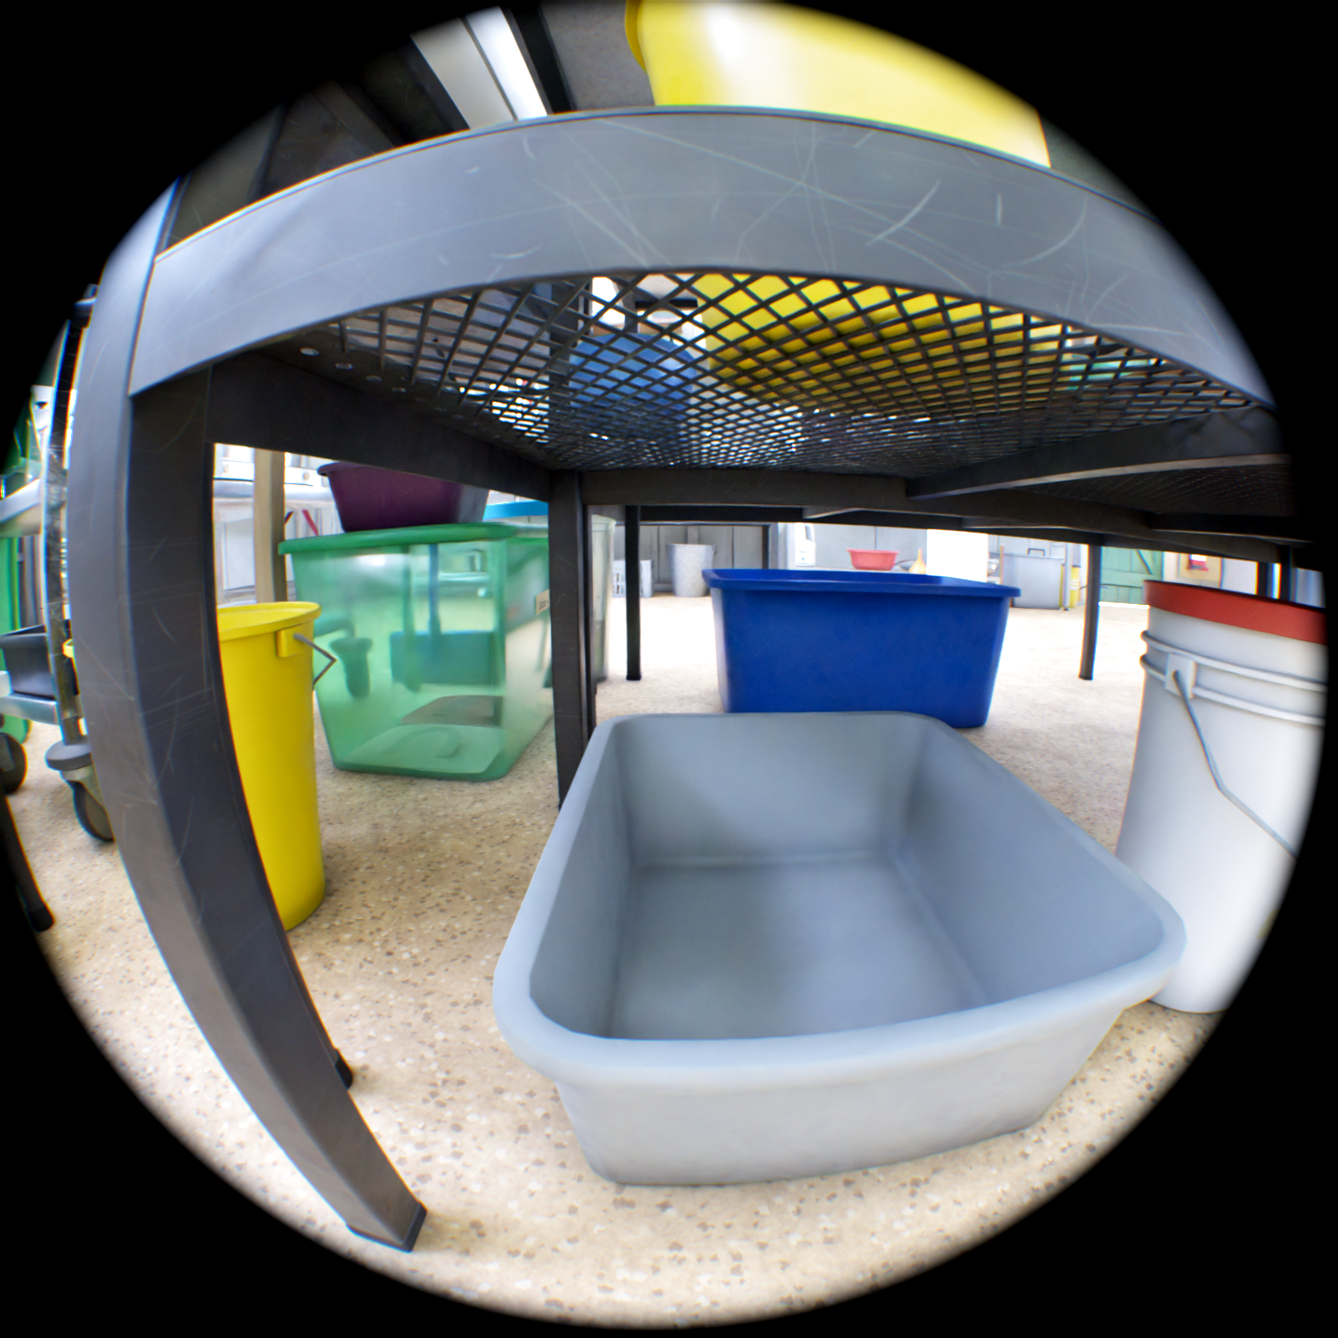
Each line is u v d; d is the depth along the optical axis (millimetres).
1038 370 190
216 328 81
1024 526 961
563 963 259
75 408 86
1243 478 249
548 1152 239
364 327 738
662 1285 151
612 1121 191
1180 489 366
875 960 399
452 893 510
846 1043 165
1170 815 283
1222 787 220
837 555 3594
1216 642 244
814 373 249
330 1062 154
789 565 3060
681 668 1486
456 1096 275
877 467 536
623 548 3686
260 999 128
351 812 662
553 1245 174
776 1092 181
